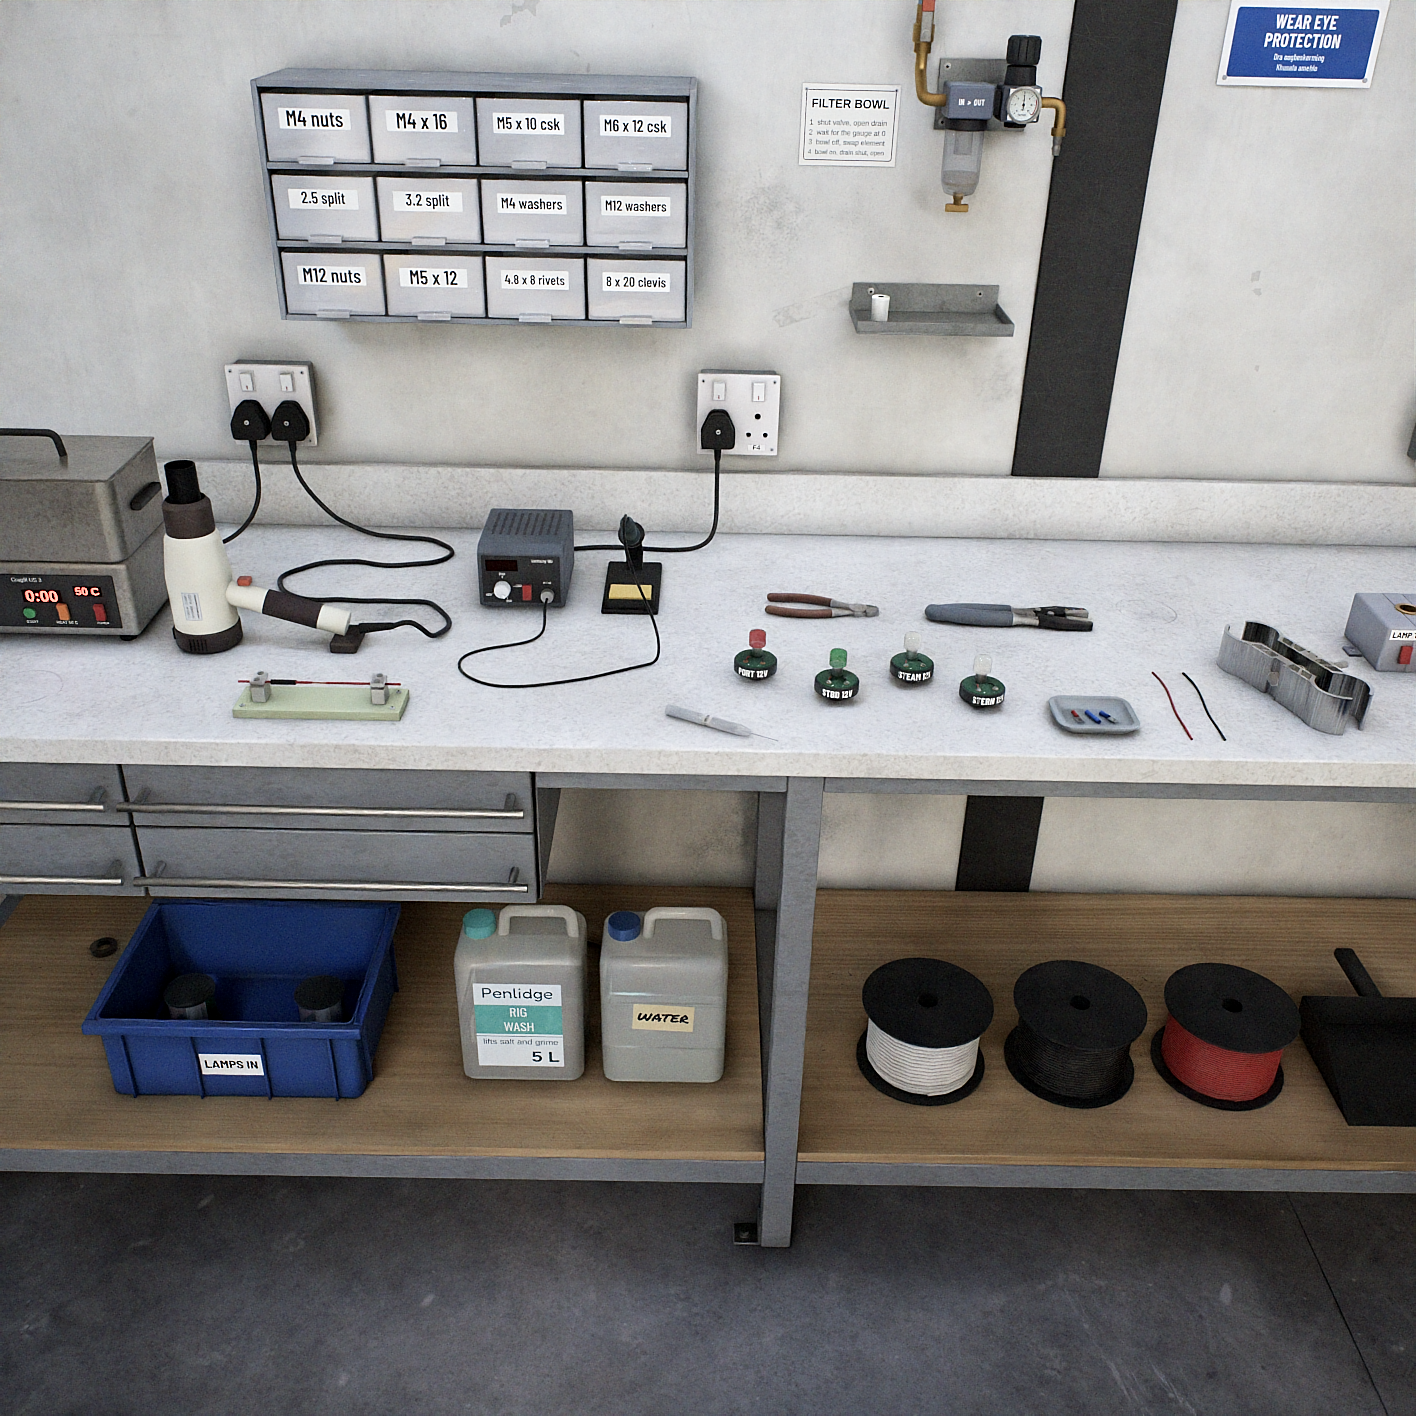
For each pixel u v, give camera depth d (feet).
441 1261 6.726
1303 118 6.253
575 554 6.898
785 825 5.599
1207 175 6.373
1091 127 6.249
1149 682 5.835
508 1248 6.800
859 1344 6.377
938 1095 6.843
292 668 5.789
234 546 6.899
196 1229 6.861
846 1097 6.837
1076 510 7.113
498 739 5.319
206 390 6.880
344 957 7.446
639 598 6.291
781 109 6.239
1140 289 6.627
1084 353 6.753
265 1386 6.135
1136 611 6.447
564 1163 6.550
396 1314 6.465
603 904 8.146
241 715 5.413
